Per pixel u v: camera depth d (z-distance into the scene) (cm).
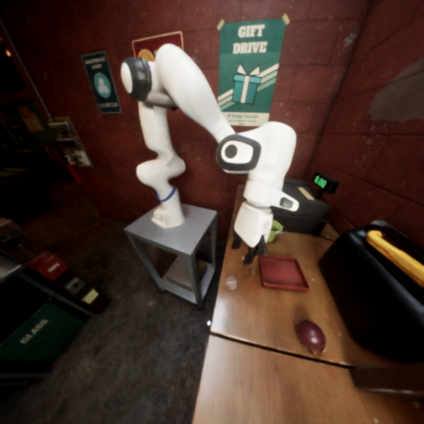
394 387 16.4
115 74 92.8
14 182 183.8
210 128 36.8
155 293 111.5
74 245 153.7
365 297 26.7
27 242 53.6
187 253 55.3
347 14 55.9
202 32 71.4
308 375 23.4
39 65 98.6
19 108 272.3
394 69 42.0
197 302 91.7
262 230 28.1
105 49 84.7
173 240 61.7
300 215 58.4
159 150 50.7
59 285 67.3
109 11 72.6
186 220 76.2
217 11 65.2
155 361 74.8
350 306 29.9
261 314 33.2
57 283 66.3
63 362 70.2
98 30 79.0
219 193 135.0
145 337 84.7
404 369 15.9
